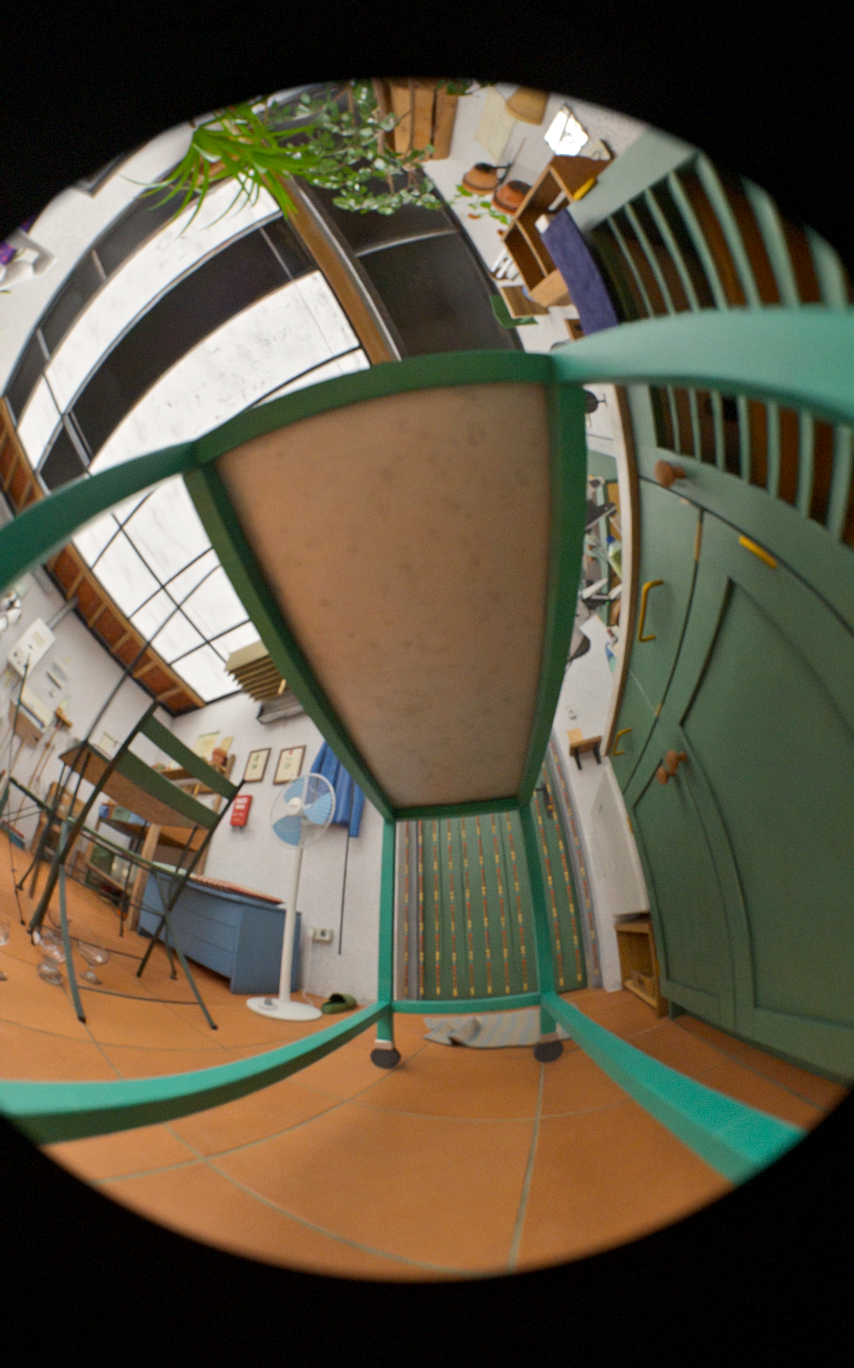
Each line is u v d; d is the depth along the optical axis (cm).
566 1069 23.5
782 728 16.5
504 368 17.1
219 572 207.9
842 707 7.8
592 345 10.2
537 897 60.0
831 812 7.9
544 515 29.9
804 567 10.1
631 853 65.6
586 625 193.4
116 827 169.1
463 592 37.3
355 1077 28.3
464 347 107.7
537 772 63.9
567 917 105.4
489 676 47.6
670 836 45.0
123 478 13.2
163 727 67.2
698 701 33.8
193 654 266.9
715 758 30.2
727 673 25.9
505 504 29.4
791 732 15.0
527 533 31.6
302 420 22.3
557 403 18.9
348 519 30.7
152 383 90.5
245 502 28.2
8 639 120.9
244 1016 49.5
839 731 8.3
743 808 22.9
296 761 204.7
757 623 18.8
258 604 34.3
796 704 14.2
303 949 115.3
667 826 46.6
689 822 36.6
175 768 226.6
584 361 12.1
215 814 82.5
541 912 57.2
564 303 40.3
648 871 54.3
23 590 132.5
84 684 216.4
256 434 20.8
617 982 65.0
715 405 11.7
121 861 135.5
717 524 20.0
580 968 85.7
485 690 49.8
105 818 165.4
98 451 109.7
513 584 36.4
